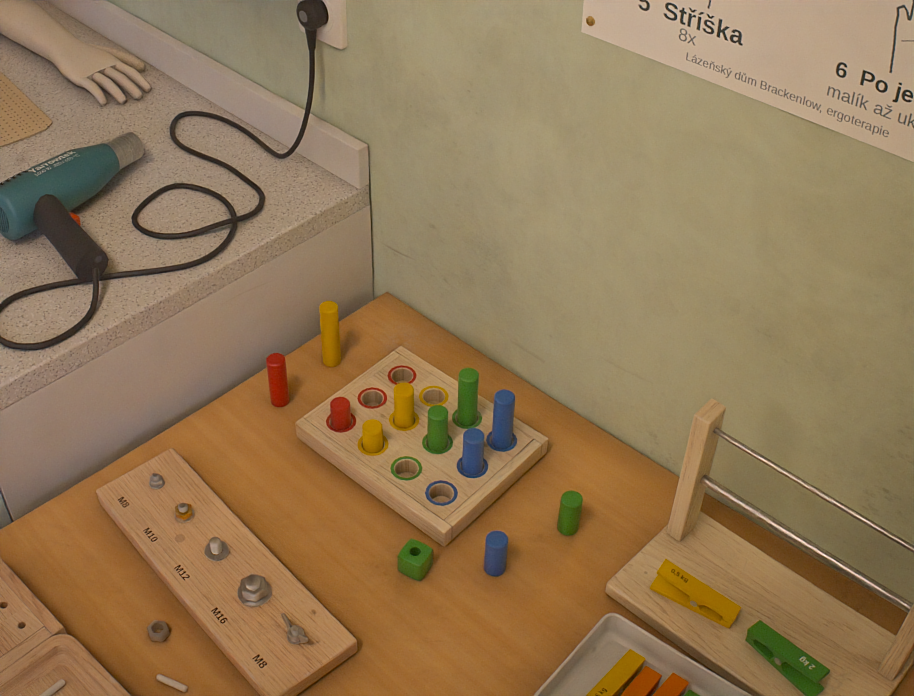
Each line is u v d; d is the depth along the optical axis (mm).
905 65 766
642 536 1035
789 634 897
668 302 1037
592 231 1082
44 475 1104
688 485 965
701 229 974
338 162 1341
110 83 1532
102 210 1293
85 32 1741
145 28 1613
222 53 1502
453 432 1138
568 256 1121
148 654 919
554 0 1011
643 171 1003
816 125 845
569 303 1146
